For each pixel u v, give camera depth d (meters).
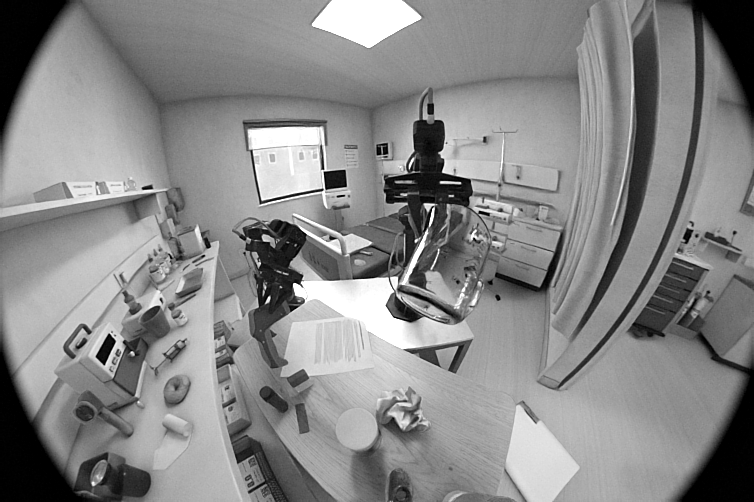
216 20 0.435
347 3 0.621
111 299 0.275
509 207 1.313
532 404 0.706
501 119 1.741
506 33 0.743
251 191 2.137
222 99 1.435
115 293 0.307
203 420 0.195
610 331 0.480
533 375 0.887
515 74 1.306
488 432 0.238
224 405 0.551
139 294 0.506
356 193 3.535
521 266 1.748
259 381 0.360
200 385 0.268
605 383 0.567
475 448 0.214
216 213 1.851
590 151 0.555
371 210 3.968
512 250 1.787
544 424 0.538
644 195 0.288
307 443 0.240
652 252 0.288
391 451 0.235
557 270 1.010
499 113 1.726
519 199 1.883
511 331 1.305
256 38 0.756
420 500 0.140
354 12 0.713
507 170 1.889
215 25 0.468
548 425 0.543
